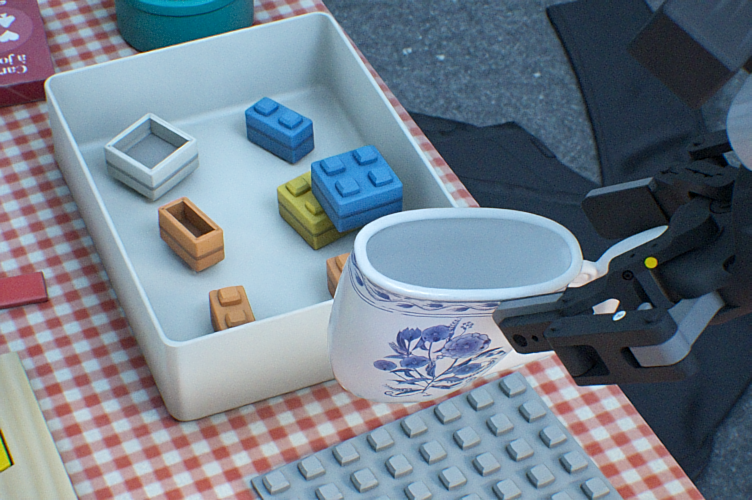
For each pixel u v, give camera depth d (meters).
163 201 1.125
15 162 1.156
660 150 2.296
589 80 2.385
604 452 0.989
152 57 1.135
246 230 1.107
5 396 1.002
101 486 0.973
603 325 0.683
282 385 1.009
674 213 0.771
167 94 1.158
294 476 0.973
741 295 0.671
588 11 2.492
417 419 0.994
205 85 1.165
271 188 1.134
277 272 1.081
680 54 0.581
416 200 1.093
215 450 0.990
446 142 2.300
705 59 0.577
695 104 0.591
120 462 0.984
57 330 1.053
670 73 0.588
